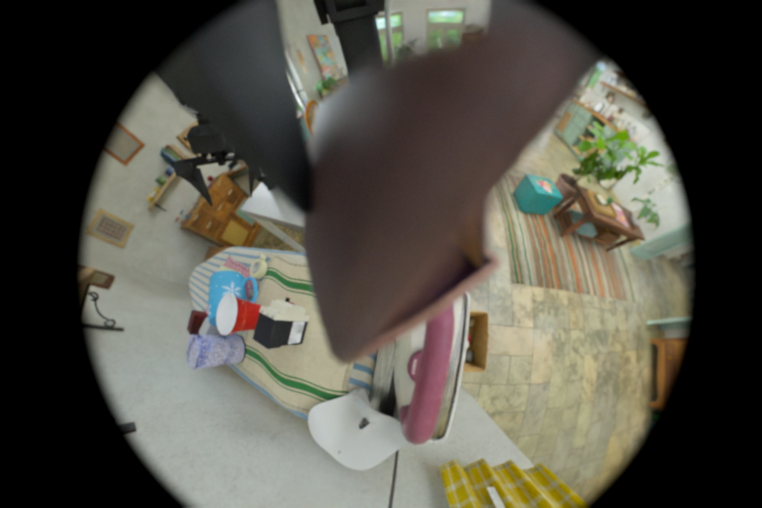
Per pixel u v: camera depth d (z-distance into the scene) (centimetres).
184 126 55.8
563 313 85.6
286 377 24.0
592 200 66.2
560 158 150.3
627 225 52.8
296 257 33.5
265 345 17.9
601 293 79.0
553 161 148.3
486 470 12.6
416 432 9.9
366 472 15.7
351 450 16.3
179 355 22.2
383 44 240.3
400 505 9.8
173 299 52.9
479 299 104.3
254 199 50.2
